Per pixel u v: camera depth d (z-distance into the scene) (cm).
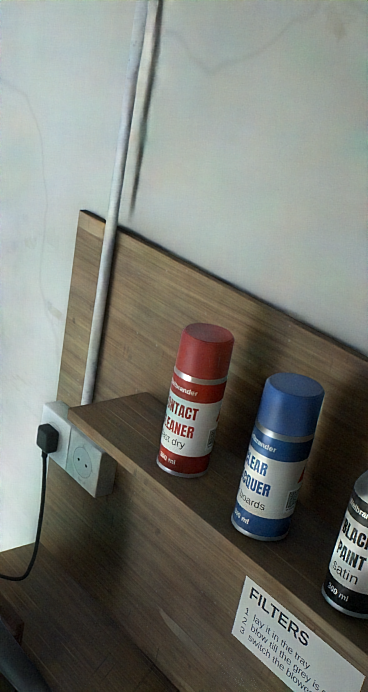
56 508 171.5
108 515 156.7
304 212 111.3
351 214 105.5
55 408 160.1
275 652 126.6
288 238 114.2
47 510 174.6
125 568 155.1
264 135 114.6
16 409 182.1
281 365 116.4
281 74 110.7
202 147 124.4
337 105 104.5
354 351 107.3
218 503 115.9
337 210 107.1
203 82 122.1
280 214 114.6
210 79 120.9
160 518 144.1
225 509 114.8
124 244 139.8
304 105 108.5
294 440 103.0
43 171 158.9
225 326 123.9
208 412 116.1
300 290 114.0
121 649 155.0
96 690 146.4
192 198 127.9
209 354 112.2
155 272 134.6
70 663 151.2
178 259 131.0
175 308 132.2
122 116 131.6
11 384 182.1
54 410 159.4
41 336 169.1
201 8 120.1
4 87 165.1
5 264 175.8
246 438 124.2
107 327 147.4
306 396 100.9
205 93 122.2
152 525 146.3
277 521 108.3
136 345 141.6
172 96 127.7
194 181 126.9
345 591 98.1
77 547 167.4
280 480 105.5
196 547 137.6
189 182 127.8
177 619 144.9
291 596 101.7
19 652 133.1
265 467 105.5
